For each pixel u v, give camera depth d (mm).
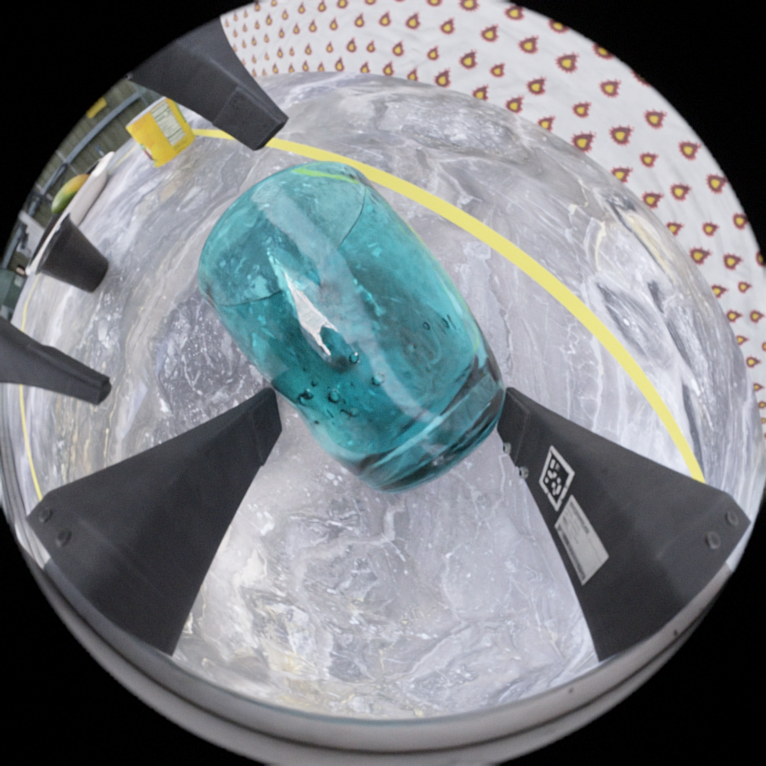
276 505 123
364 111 192
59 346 157
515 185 161
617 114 97
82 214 210
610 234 151
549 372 131
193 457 51
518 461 80
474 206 155
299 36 164
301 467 127
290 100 215
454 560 115
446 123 183
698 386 122
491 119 188
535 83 134
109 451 131
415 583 113
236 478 67
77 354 151
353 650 103
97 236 190
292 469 127
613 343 133
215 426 64
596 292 140
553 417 67
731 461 100
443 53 152
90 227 203
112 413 136
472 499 121
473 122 185
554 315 138
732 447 103
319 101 207
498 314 139
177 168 196
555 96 135
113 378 142
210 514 52
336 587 113
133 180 213
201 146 204
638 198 166
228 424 67
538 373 131
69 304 169
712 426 113
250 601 111
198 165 190
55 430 136
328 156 172
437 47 145
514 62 119
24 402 149
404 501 122
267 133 54
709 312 136
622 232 153
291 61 235
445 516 120
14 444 136
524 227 151
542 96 146
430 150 171
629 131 104
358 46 178
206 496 52
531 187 161
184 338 144
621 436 122
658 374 127
